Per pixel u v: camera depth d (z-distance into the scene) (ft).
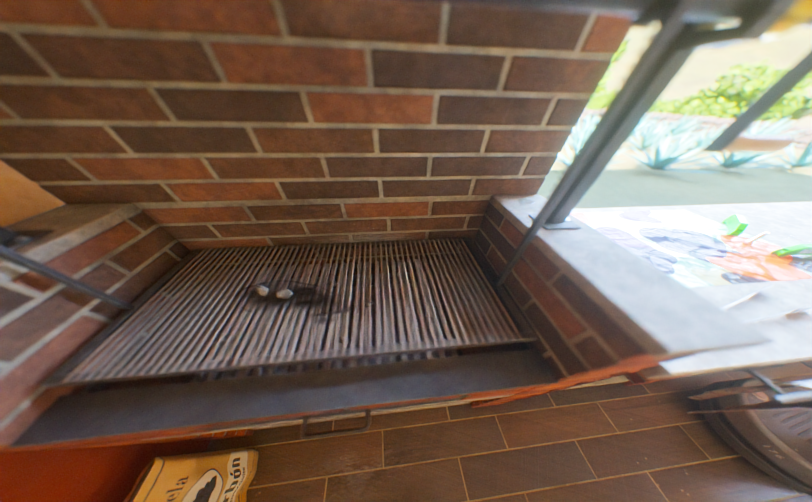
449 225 2.359
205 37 1.118
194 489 1.940
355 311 1.625
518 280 1.813
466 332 1.922
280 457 2.797
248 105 1.353
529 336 1.496
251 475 2.607
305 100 1.368
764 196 10.937
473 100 1.456
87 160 1.501
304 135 1.515
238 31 1.110
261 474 2.671
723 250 2.234
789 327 1.490
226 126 1.434
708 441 3.024
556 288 1.395
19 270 1.209
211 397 1.325
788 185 12.474
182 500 1.836
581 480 2.689
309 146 1.575
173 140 1.459
